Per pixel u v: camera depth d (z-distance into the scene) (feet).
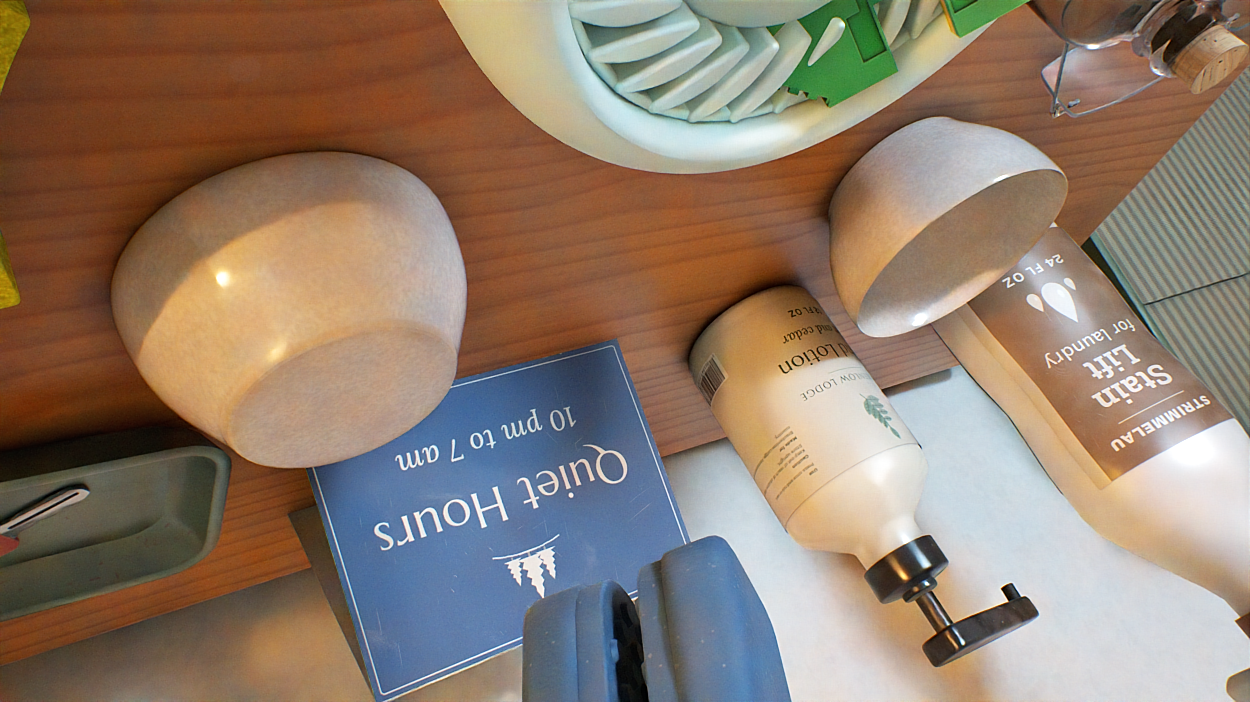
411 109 0.947
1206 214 2.826
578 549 1.354
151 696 1.488
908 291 1.563
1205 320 2.636
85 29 0.750
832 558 1.997
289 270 0.880
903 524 1.446
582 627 0.366
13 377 0.986
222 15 0.789
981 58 1.347
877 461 1.418
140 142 0.844
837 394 1.466
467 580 1.282
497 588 1.294
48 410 1.043
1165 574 2.247
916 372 2.241
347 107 0.911
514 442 1.361
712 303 1.530
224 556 1.439
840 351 1.523
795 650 1.850
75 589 1.230
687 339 1.586
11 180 0.819
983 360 1.732
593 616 0.368
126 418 1.107
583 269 1.291
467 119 0.990
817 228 1.500
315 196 0.903
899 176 1.316
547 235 1.198
